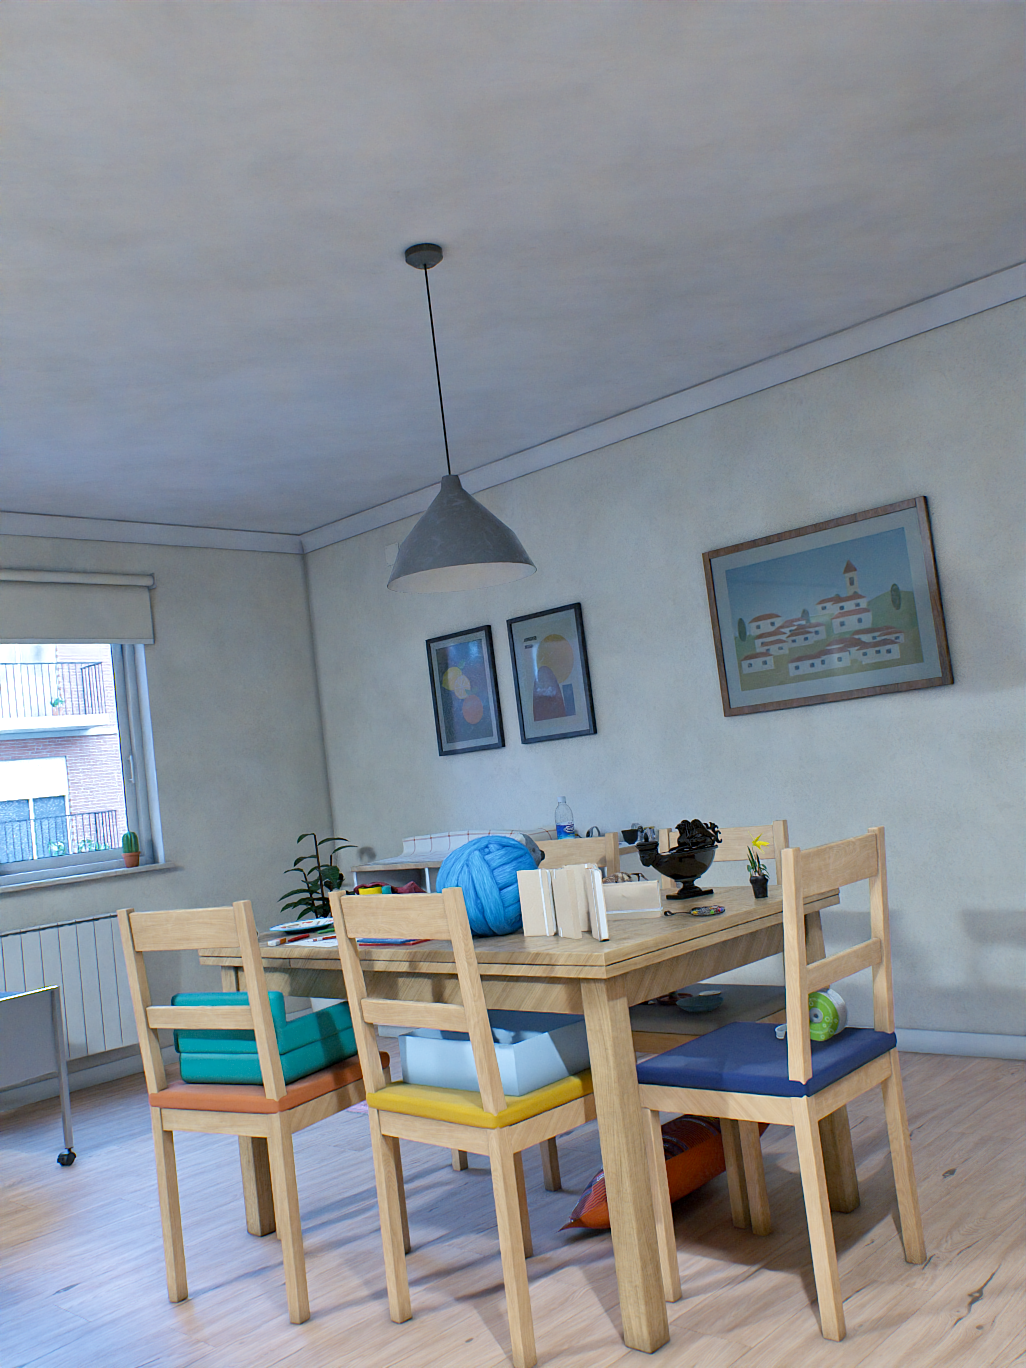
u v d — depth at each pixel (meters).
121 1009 5.214
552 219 3.090
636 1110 2.305
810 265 3.588
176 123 2.463
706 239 3.320
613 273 3.474
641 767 4.919
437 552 2.952
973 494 3.953
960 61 2.583
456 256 3.238
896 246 3.524
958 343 3.975
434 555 2.951
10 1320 2.760
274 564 6.283
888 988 2.521
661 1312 2.275
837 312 4.010
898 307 4.032
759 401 4.497
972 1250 2.519
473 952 2.288
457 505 3.046
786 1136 3.400
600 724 5.061
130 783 5.656
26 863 5.249
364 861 6.151
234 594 6.078
